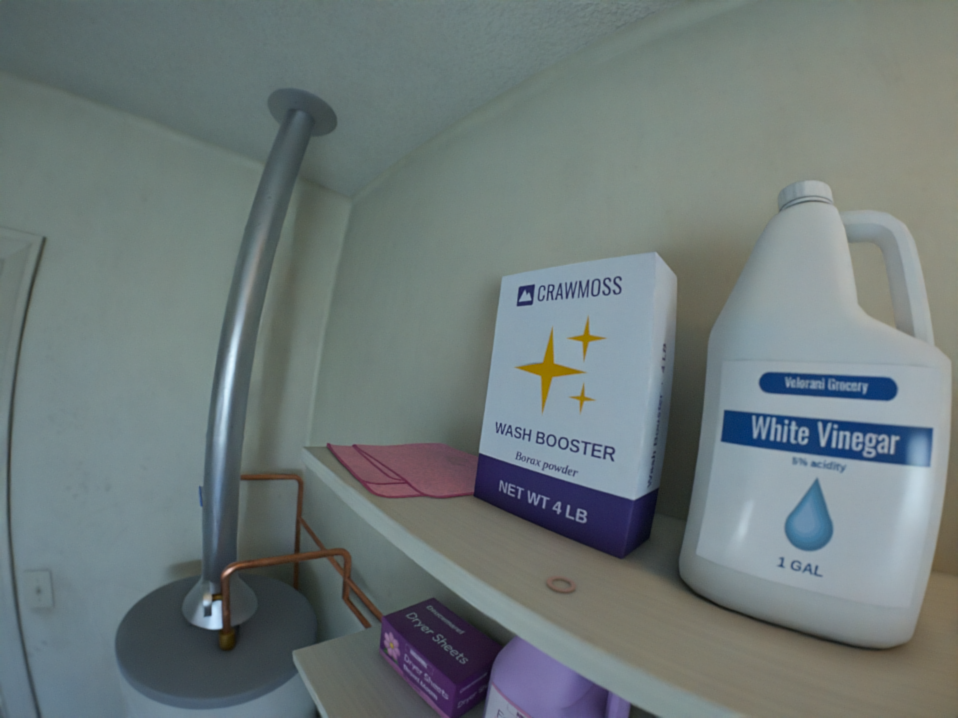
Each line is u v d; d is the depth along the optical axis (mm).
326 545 899
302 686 553
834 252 156
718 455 180
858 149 231
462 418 579
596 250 448
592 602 167
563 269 307
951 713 51
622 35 438
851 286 144
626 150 432
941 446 100
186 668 435
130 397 718
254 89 618
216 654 494
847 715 69
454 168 731
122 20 382
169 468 784
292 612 692
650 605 163
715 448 183
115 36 411
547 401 296
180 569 776
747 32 312
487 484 330
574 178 491
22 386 527
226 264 894
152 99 606
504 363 341
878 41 204
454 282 656
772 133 295
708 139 350
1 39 325
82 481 619
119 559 662
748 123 315
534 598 170
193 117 693
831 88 246
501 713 275
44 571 518
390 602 644
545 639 147
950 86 160
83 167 592
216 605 547
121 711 573
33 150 498
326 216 1108
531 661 279
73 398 615
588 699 255
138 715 361
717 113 342
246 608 590
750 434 165
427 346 683
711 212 343
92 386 650
